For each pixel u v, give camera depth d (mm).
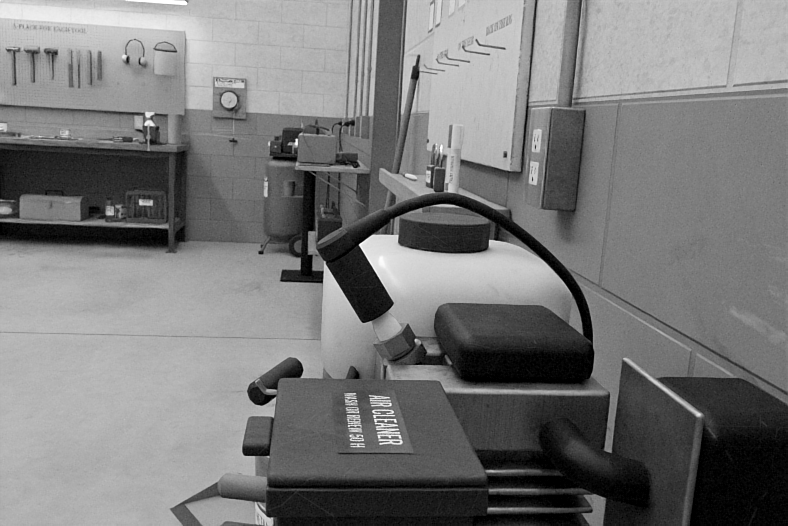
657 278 675
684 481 325
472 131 1369
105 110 6700
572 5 869
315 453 290
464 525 286
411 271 489
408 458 290
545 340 402
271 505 271
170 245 6358
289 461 282
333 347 504
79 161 6782
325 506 274
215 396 3174
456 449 301
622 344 743
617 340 756
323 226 4024
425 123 2055
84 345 3752
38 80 6592
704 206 600
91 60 6610
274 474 271
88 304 4537
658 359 668
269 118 6898
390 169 3698
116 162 6819
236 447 2697
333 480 272
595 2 848
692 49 628
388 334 425
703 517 333
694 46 625
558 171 873
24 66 6558
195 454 2623
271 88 6851
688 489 323
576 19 871
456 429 321
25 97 6606
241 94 6810
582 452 360
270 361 3672
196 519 2189
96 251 6228
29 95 6607
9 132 6143
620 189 762
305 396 349
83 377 3307
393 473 277
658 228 677
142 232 6960
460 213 1152
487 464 405
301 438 303
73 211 6339
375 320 426
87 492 2321
